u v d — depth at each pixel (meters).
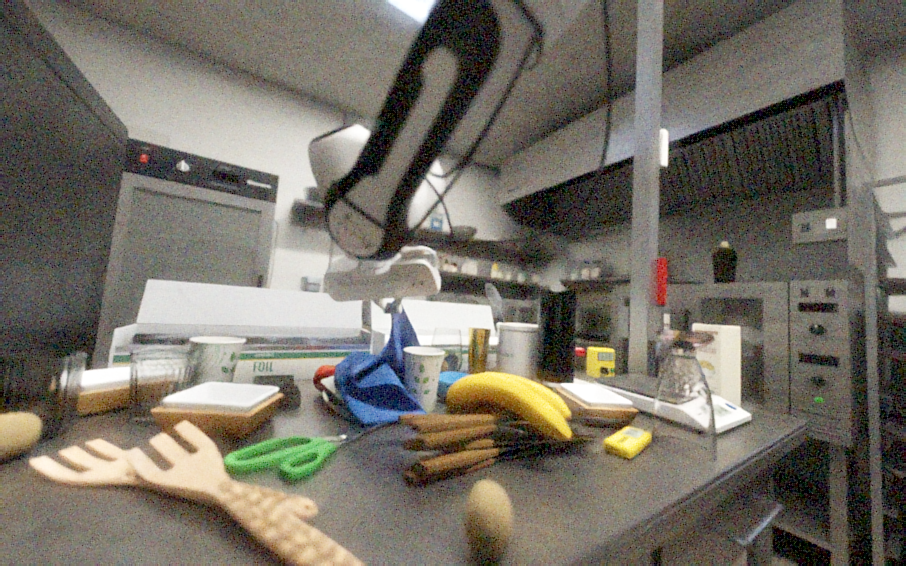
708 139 2.101
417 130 0.245
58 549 0.218
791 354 1.339
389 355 0.542
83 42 1.867
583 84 2.183
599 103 2.365
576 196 3.029
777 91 1.346
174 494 0.280
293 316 0.806
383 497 0.302
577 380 0.907
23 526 0.236
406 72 0.227
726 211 2.286
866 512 1.506
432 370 0.549
